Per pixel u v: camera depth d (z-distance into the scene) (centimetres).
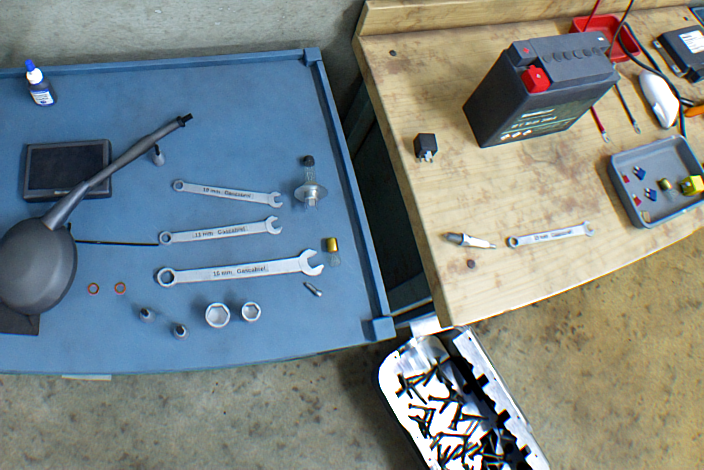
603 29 77.2
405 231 73.9
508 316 113.2
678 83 67.9
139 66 75.2
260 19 76.2
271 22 77.0
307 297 52.2
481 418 86.5
